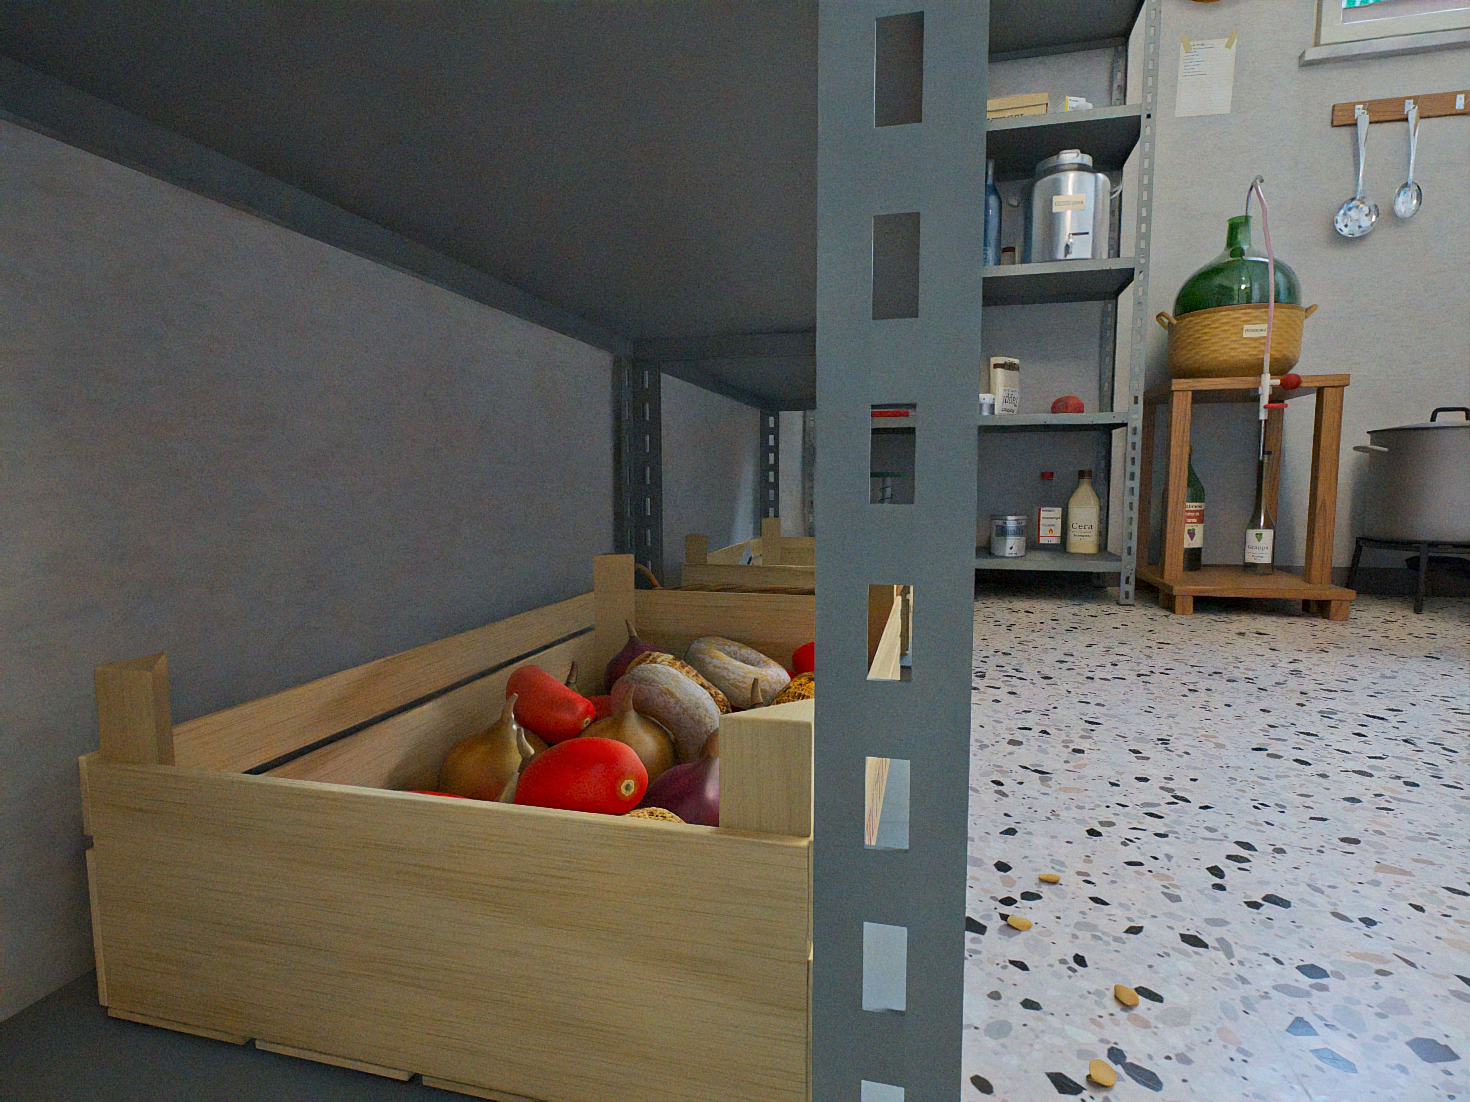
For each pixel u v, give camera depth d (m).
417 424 0.590
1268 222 2.246
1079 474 2.299
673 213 0.497
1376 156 2.168
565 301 0.742
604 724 0.493
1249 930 0.584
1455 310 2.157
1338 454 1.904
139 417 0.385
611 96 0.345
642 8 0.281
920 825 0.174
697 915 0.245
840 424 0.170
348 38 0.299
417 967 0.274
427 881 0.269
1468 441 1.852
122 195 0.375
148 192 0.387
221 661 0.432
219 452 0.428
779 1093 0.244
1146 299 1.987
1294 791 0.842
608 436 0.930
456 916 0.267
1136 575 2.276
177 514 0.405
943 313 0.162
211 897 0.294
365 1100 0.277
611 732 0.485
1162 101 2.284
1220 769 0.906
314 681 0.417
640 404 0.958
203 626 0.421
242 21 0.288
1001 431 2.462
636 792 0.344
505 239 0.550
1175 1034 0.475
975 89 0.157
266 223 0.455
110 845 0.305
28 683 0.340
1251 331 1.953
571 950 0.257
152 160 0.369
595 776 0.338
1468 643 1.591
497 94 0.343
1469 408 2.170
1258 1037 0.472
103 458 0.369
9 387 0.331
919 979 0.177
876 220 0.511
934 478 0.166
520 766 0.418
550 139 0.388
